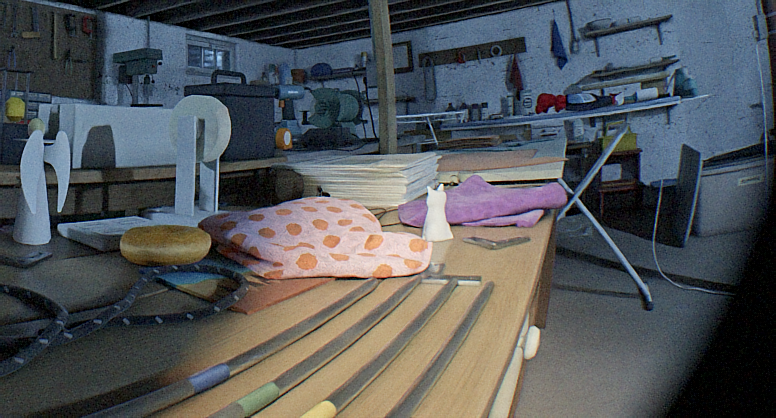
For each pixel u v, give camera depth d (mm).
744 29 1575
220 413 169
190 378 206
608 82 1335
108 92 3692
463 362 176
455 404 141
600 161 1235
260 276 399
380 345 227
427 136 3358
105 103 3590
